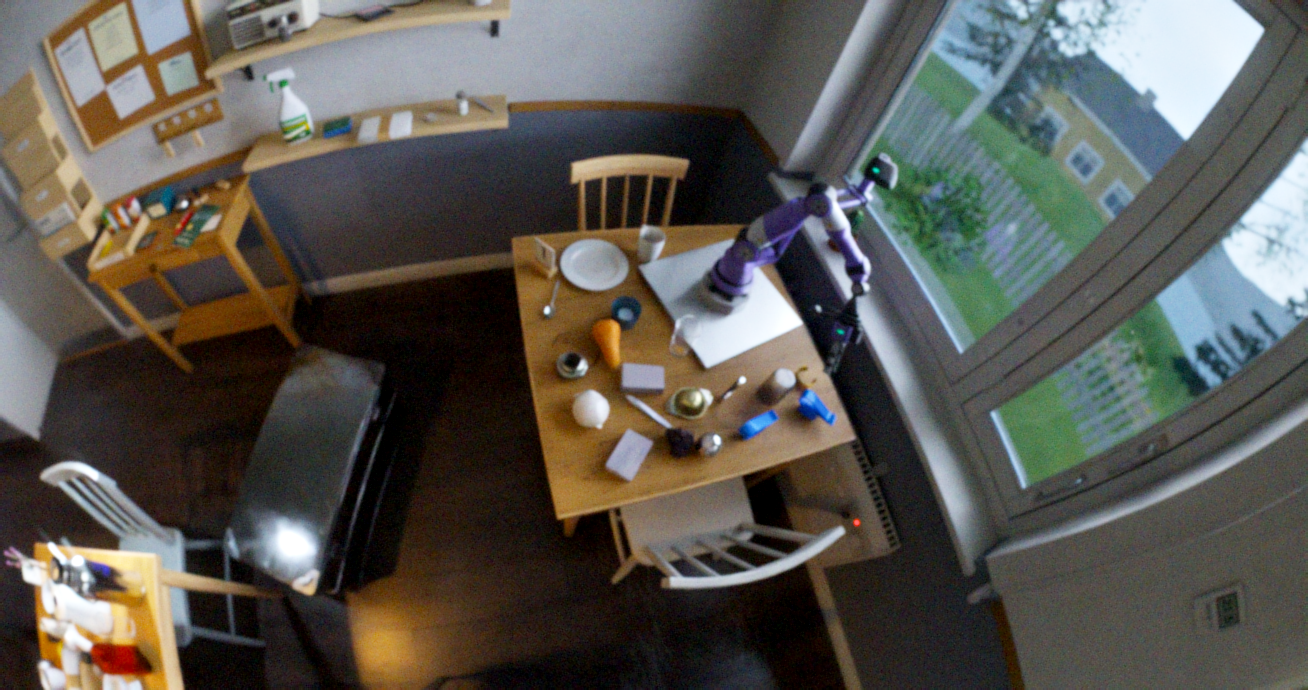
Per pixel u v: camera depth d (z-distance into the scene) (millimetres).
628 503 902
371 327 1721
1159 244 475
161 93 605
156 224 838
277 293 1467
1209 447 384
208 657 797
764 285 1294
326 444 1122
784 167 1450
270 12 614
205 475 1159
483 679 1157
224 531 1090
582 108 1427
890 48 1021
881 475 1212
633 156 1344
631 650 1329
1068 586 602
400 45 984
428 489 1456
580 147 1591
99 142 521
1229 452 313
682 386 1074
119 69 416
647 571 1494
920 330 1183
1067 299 720
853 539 1183
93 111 425
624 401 1019
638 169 1391
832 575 1472
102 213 653
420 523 1384
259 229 1218
